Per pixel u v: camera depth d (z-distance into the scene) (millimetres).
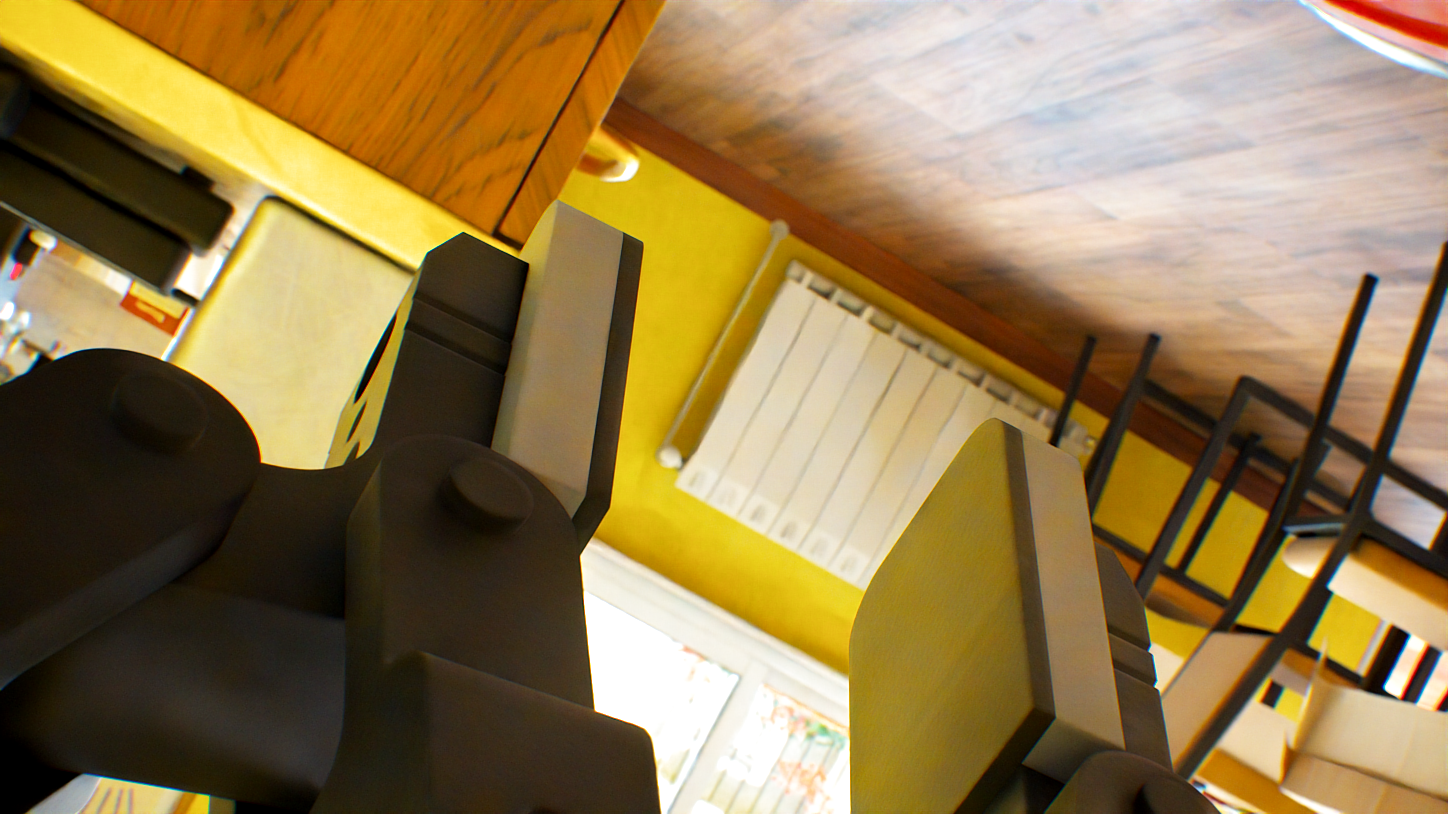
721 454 5950
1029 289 5659
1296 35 3212
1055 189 4655
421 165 1210
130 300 1931
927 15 4003
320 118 1201
